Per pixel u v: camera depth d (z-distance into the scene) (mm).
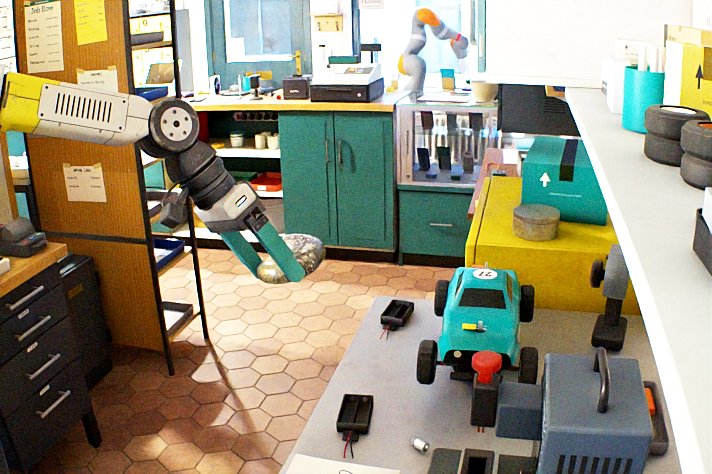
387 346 1155
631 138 677
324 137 3535
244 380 2633
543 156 1438
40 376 1849
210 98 3827
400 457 863
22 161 2748
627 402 620
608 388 601
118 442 2215
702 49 580
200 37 5908
